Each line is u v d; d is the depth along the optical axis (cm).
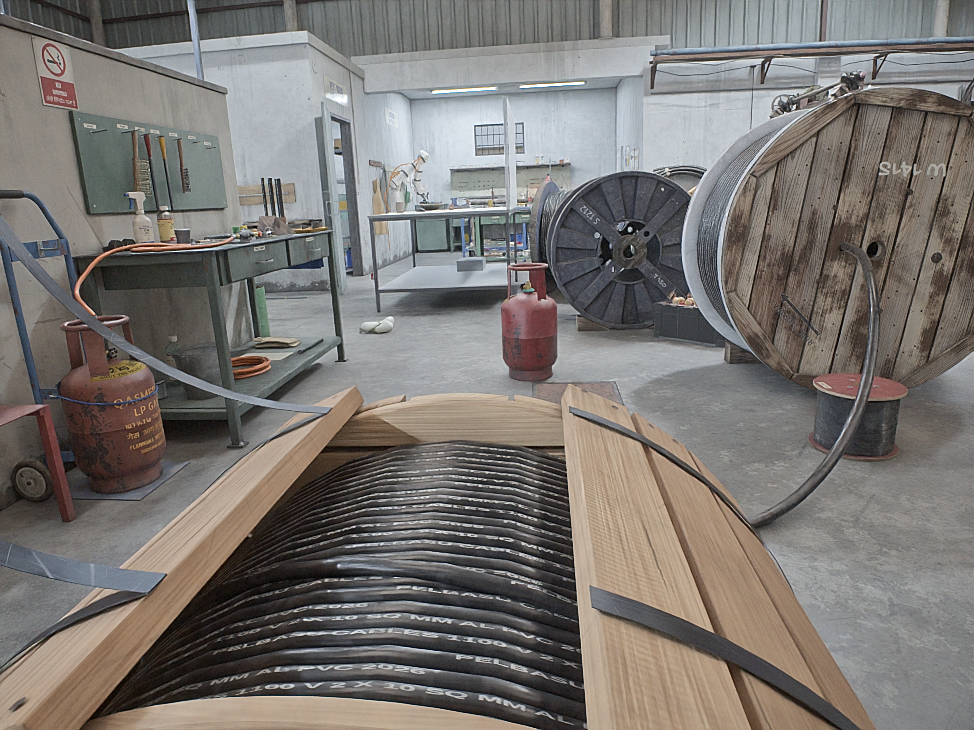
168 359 296.4
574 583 46.3
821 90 690.1
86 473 219.7
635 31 858.8
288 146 707.2
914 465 216.9
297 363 333.4
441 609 40.6
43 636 36.1
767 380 322.3
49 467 198.7
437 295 666.7
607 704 26.2
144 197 272.9
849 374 243.6
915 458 222.4
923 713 114.0
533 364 334.3
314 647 38.5
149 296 299.4
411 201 1206.0
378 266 958.8
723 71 831.5
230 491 50.6
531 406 69.4
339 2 887.8
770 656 35.5
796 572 160.1
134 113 288.8
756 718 29.1
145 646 33.1
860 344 284.8
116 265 247.6
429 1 876.4
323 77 726.4
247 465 58.1
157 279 255.8
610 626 31.1
